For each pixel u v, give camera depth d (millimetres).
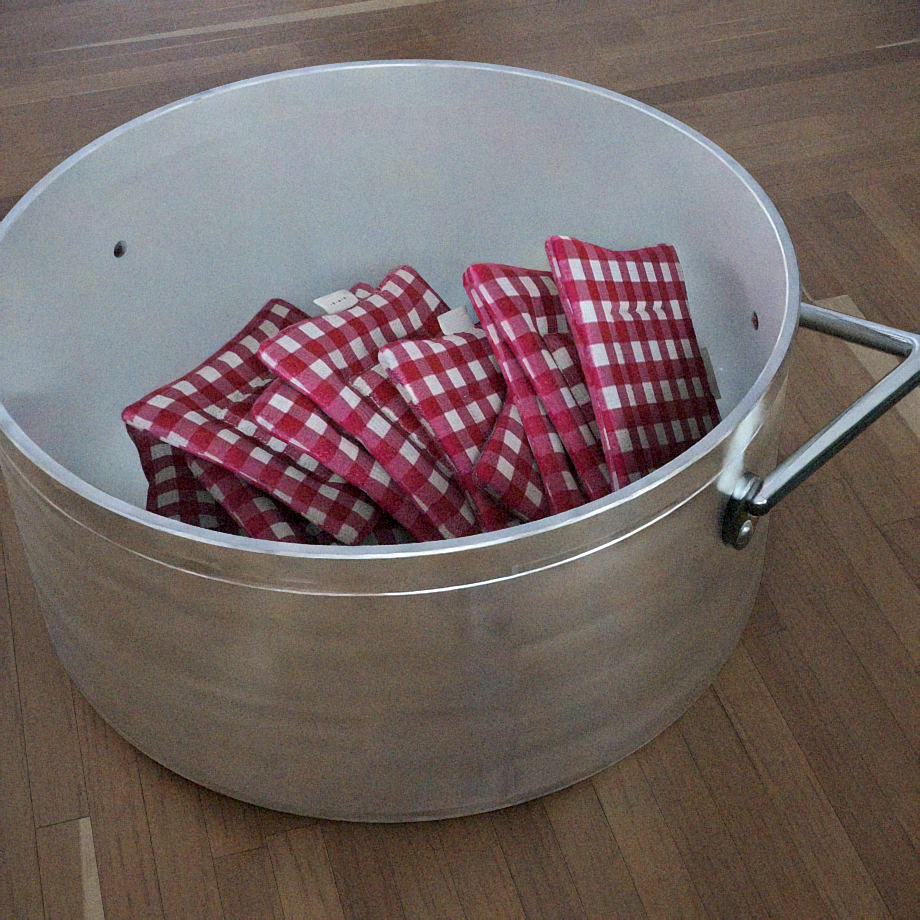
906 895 700
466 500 755
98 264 853
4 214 1097
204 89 1210
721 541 699
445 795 706
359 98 884
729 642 765
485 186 915
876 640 805
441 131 897
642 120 835
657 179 849
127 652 695
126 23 1287
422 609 629
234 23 1283
